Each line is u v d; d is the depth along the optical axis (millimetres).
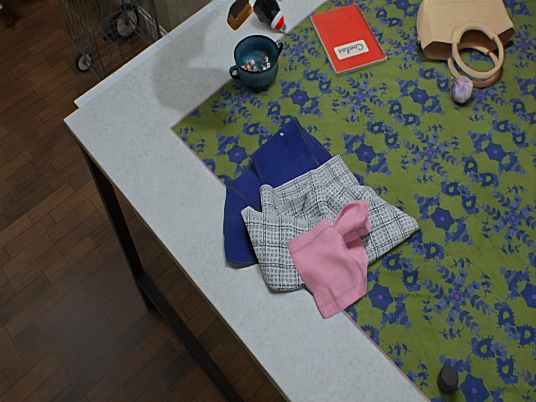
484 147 1221
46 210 2212
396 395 935
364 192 1140
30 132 2443
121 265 2067
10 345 1908
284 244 1063
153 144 1254
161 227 1132
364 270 1040
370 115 1282
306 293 1043
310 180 1149
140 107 1318
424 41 1341
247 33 1454
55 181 2291
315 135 1254
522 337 983
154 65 1397
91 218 2185
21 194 2259
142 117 1300
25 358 1881
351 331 999
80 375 1844
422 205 1142
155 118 1297
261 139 1252
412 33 1434
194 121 1287
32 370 1858
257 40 1357
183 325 1692
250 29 1462
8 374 1852
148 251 2096
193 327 1925
